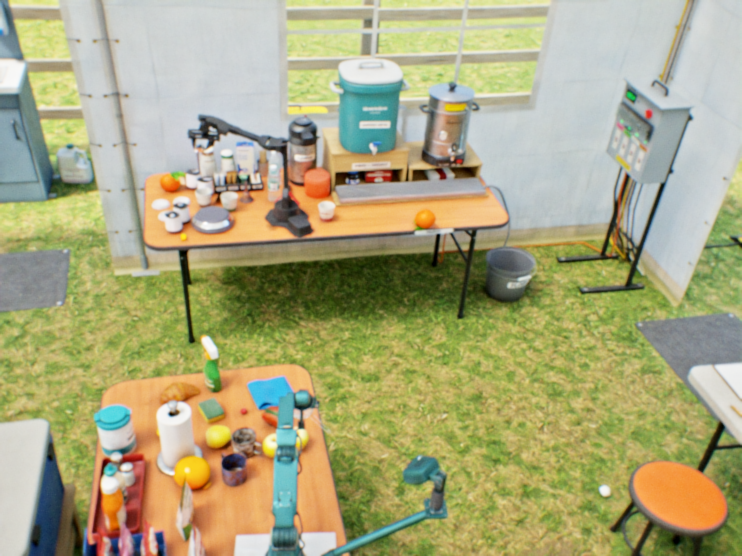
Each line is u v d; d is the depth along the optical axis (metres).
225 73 4.104
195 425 2.802
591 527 3.385
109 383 3.971
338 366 4.127
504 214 4.104
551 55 4.404
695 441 3.844
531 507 3.470
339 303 4.587
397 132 4.308
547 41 4.347
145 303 4.507
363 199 4.097
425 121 4.503
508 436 3.797
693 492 3.025
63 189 5.500
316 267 4.872
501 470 3.626
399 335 4.373
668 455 3.761
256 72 4.129
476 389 4.049
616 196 5.126
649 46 4.500
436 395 3.998
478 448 3.725
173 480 2.605
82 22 3.823
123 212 4.497
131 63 3.985
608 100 4.662
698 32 4.360
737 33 4.065
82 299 4.513
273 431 2.793
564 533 3.356
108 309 4.449
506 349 4.315
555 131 4.722
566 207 5.103
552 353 4.312
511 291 4.605
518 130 4.664
